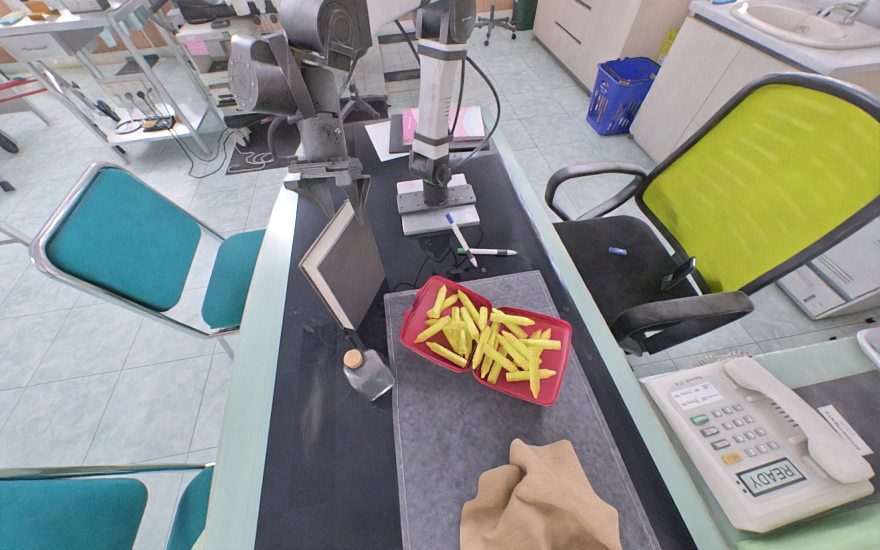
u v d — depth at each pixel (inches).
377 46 132.08
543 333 21.55
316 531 17.01
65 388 52.08
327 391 21.31
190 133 84.96
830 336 52.18
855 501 17.40
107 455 46.03
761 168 31.90
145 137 84.37
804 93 28.31
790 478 16.47
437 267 27.04
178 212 40.28
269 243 29.85
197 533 26.10
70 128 102.04
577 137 88.12
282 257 28.77
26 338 57.81
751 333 53.01
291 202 33.13
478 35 134.85
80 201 31.18
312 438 19.67
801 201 28.71
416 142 25.13
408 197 30.95
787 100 29.41
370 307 24.99
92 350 55.90
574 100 99.99
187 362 53.89
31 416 49.67
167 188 81.93
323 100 14.91
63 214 28.84
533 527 15.09
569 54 104.94
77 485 21.87
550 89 104.84
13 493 19.10
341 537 16.82
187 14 71.05
